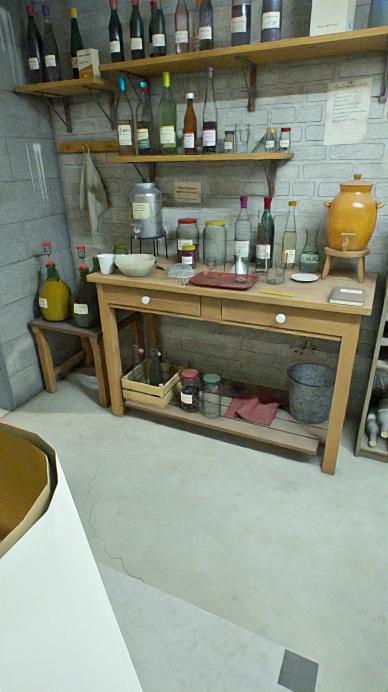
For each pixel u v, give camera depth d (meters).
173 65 1.668
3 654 0.075
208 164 1.961
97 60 1.828
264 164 1.693
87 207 2.312
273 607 1.270
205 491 1.715
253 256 2.046
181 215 2.123
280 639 1.185
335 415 1.657
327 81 1.628
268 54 1.524
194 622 0.348
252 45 1.463
